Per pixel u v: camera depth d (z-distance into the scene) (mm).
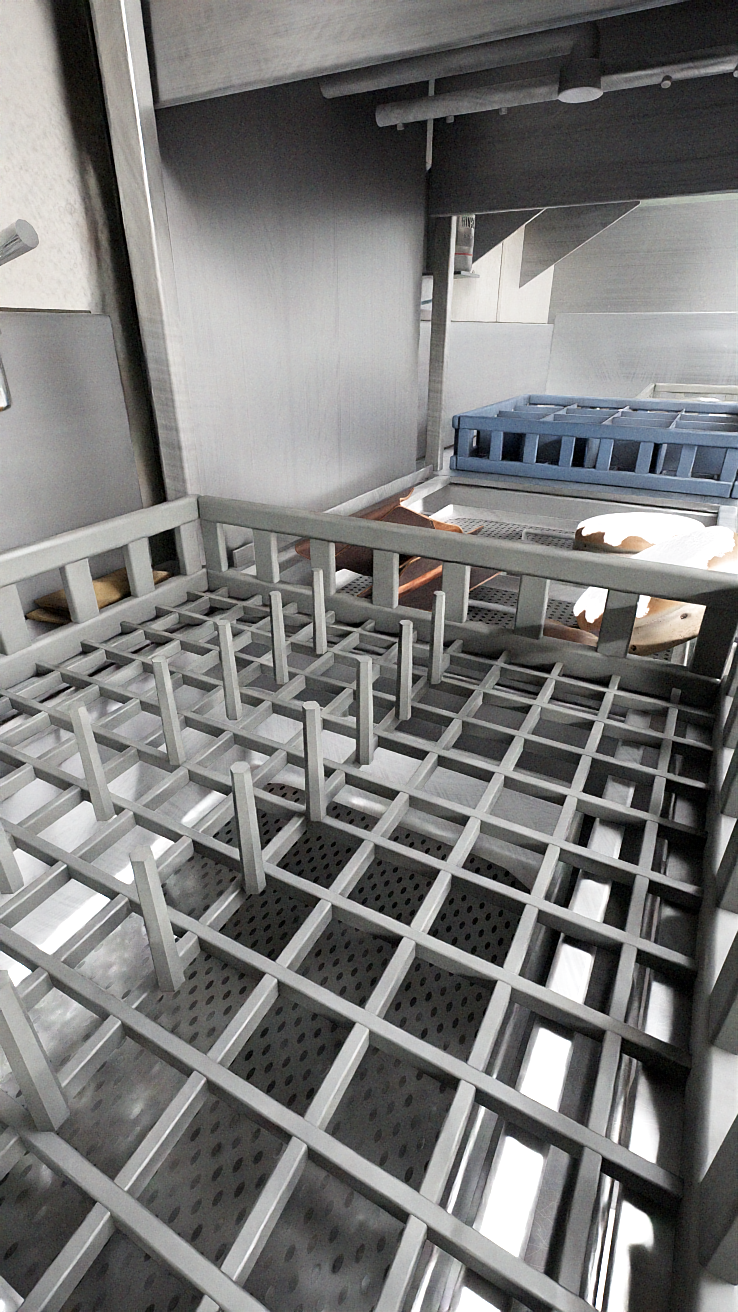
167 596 590
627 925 270
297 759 379
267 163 662
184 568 609
